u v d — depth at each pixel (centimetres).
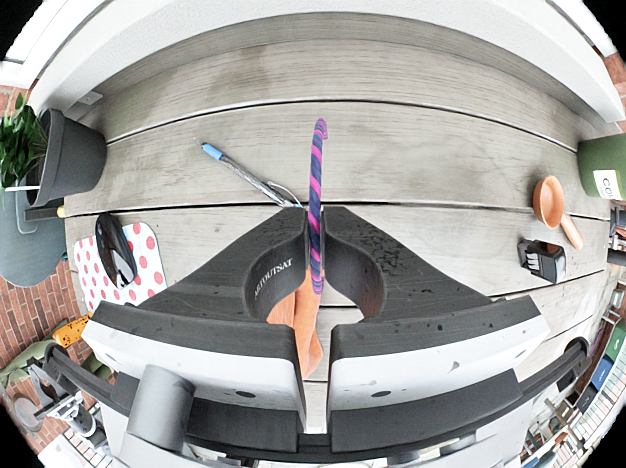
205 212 23.3
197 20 12.3
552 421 108.8
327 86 20.8
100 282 26.2
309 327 20.4
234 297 5.1
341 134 21.3
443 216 21.4
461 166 20.6
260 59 20.8
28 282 19.8
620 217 62.2
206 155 22.6
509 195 20.3
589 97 8.9
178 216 23.6
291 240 7.3
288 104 21.3
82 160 18.8
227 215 23.1
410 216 21.7
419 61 19.4
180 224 23.7
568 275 20.2
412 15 12.4
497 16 8.1
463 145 20.3
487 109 19.3
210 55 20.9
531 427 116.7
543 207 19.4
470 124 19.9
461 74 19.1
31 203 13.4
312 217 8.8
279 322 21.7
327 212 9.0
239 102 21.6
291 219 8.6
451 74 19.2
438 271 5.7
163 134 22.7
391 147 21.1
